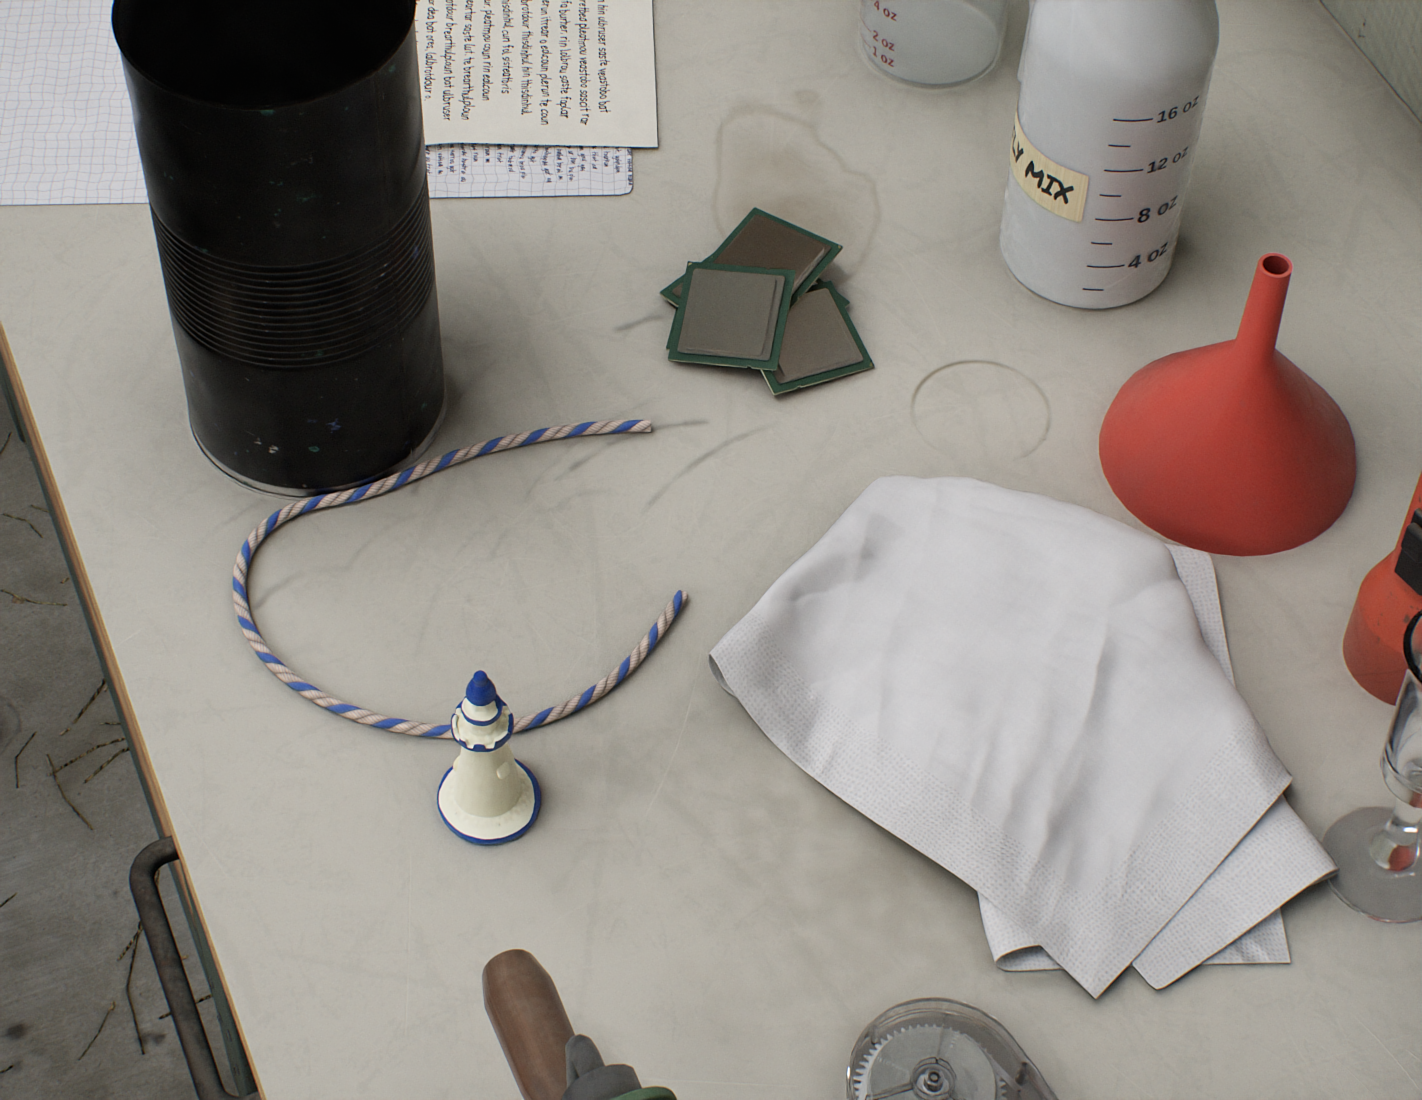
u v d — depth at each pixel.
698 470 1.058
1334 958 0.928
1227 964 0.926
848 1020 0.909
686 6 1.229
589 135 1.171
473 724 0.912
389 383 1.013
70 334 1.095
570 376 1.087
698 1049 0.901
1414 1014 0.915
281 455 1.024
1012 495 1.011
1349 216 1.155
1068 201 1.072
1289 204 1.158
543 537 1.035
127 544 1.028
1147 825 0.954
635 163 1.164
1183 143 1.061
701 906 0.935
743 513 1.045
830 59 1.209
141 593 1.014
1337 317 1.117
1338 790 0.971
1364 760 0.980
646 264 1.127
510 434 1.067
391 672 0.994
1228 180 1.167
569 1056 0.768
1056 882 0.934
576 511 1.043
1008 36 1.221
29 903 1.966
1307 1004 0.917
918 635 0.992
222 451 1.039
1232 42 1.223
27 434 2.038
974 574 0.998
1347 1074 0.901
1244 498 1.028
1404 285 1.130
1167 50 1.016
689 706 0.988
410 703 0.985
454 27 1.213
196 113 0.896
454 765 0.947
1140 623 0.977
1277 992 0.919
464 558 1.028
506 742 0.934
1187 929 0.930
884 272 1.127
